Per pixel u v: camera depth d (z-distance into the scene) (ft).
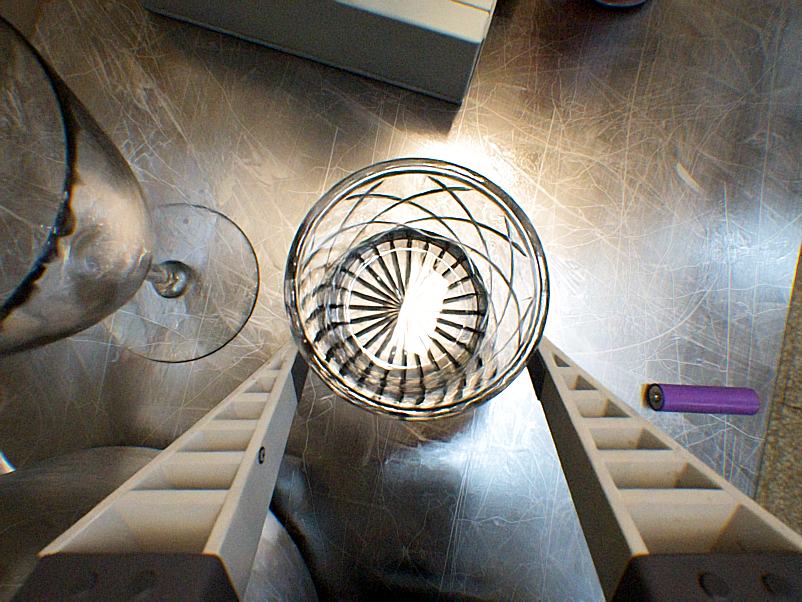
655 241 0.800
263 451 0.368
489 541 0.727
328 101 0.812
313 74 0.818
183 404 0.738
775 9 0.865
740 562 0.274
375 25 0.680
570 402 0.403
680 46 0.849
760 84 0.844
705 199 0.812
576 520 0.736
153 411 0.735
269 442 0.389
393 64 0.758
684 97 0.836
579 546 0.731
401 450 0.740
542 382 0.464
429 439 0.744
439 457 0.741
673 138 0.825
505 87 0.827
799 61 0.853
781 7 0.866
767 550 0.300
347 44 0.743
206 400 0.740
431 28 0.653
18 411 0.728
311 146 0.801
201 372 0.745
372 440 0.741
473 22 0.654
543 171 0.809
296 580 0.613
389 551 0.720
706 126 0.830
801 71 0.851
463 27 0.652
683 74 0.842
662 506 0.314
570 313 0.778
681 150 0.823
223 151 0.794
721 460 0.755
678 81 0.840
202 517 0.329
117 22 0.818
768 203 0.815
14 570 0.391
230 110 0.804
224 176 0.788
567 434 0.393
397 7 0.653
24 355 0.740
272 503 0.723
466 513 0.731
